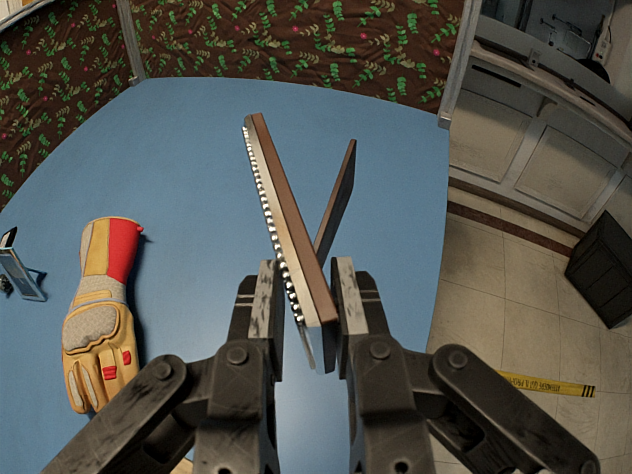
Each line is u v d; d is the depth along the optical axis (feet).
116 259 1.376
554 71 3.289
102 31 2.307
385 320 0.267
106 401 1.014
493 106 4.275
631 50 1.918
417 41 2.112
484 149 5.068
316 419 1.147
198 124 2.451
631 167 3.238
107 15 2.217
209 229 1.737
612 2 1.768
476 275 4.784
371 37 2.243
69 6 1.596
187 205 1.853
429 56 2.186
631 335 3.711
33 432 0.854
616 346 3.648
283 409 1.170
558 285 4.621
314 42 2.466
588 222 4.944
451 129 5.062
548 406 3.271
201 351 1.309
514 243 5.219
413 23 1.981
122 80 3.089
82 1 1.720
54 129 2.348
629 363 3.332
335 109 2.580
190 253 1.634
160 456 0.183
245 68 2.938
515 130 4.426
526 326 4.168
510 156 4.863
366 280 0.317
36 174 2.202
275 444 0.210
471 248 5.124
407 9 1.889
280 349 0.282
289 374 1.267
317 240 0.430
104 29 2.317
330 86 2.836
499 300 4.485
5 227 1.752
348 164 0.500
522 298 4.490
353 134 2.333
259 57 2.775
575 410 3.103
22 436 0.805
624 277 3.327
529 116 4.026
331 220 0.468
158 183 1.987
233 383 0.194
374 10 2.005
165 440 0.199
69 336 1.025
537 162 4.670
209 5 2.316
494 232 5.369
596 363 3.539
